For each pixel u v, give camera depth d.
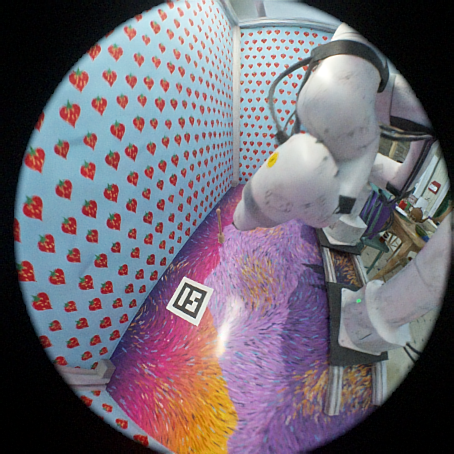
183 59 0.139
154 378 0.116
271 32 0.177
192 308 0.229
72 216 0.081
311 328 0.187
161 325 0.194
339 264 0.295
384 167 0.150
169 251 0.302
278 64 0.274
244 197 0.158
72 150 0.061
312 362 0.138
